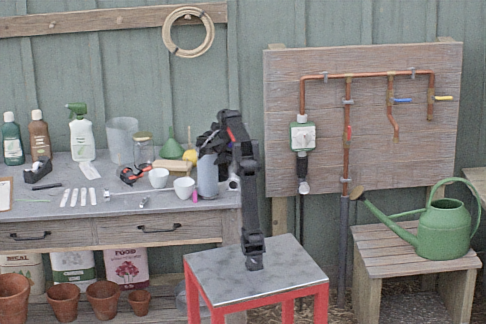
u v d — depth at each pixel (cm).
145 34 367.8
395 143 384.8
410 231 397.0
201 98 382.8
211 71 377.9
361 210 413.0
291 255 308.7
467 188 416.0
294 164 384.2
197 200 338.2
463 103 396.3
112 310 374.0
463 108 397.4
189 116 385.9
